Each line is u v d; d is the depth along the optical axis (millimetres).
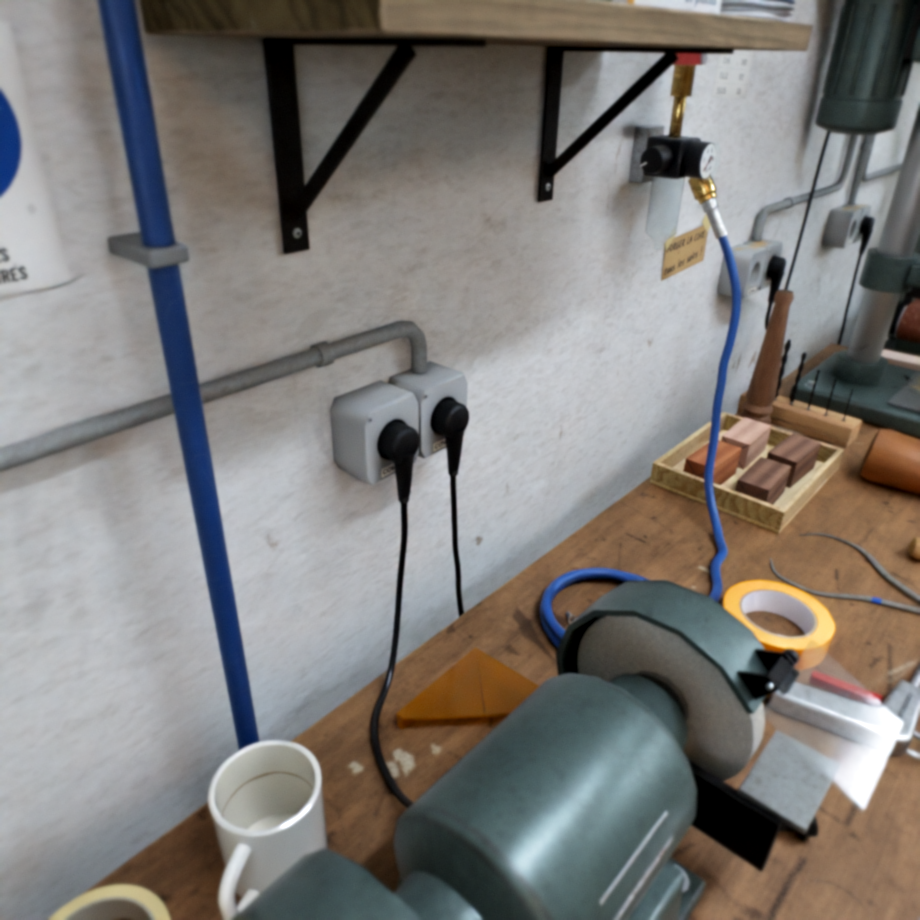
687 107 985
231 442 614
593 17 435
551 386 967
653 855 437
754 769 526
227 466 619
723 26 551
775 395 1310
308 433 675
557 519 1112
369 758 678
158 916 527
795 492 1096
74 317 484
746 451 1139
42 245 453
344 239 630
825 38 1252
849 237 1609
